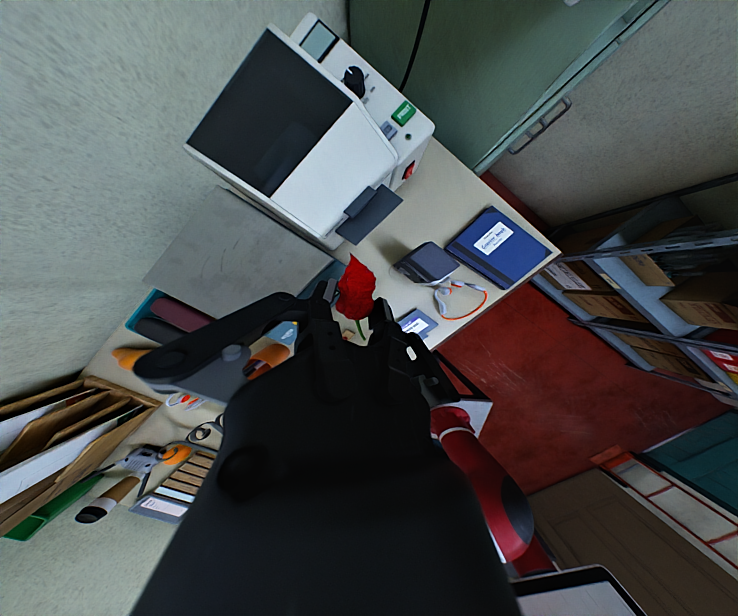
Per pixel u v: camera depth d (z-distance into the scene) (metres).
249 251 0.307
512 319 1.315
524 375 1.470
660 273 0.700
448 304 0.419
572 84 0.336
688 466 1.582
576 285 1.005
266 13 0.213
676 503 1.506
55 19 0.141
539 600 0.305
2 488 0.289
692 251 0.662
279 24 0.228
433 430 0.722
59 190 0.209
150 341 0.424
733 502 1.368
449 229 0.370
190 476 0.529
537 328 1.344
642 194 0.742
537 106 0.330
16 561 0.459
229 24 0.201
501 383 1.487
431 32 0.231
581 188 0.846
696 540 1.357
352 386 0.057
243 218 0.292
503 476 0.443
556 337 1.372
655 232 0.687
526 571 0.332
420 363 0.105
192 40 0.192
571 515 1.687
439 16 0.216
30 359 0.343
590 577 0.311
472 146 0.330
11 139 0.166
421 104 0.315
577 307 1.186
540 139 0.771
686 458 1.621
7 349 0.302
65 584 0.467
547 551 1.031
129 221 0.281
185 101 0.223
